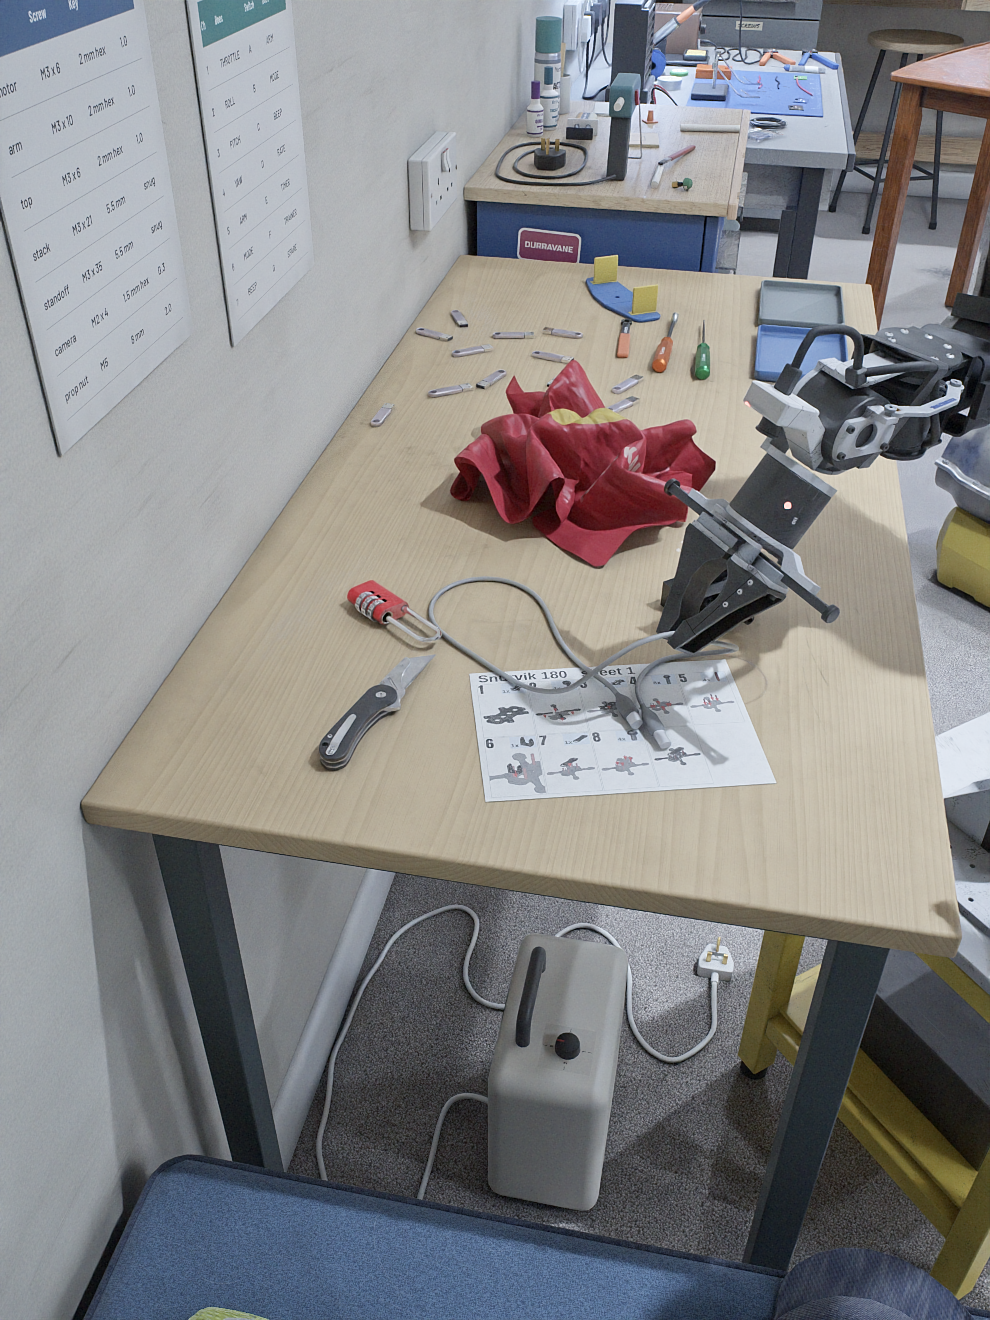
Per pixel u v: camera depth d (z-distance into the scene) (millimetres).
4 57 641
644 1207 1383
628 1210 1380
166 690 935
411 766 865
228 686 939
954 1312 871
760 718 910
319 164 1146
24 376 705
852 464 826
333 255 1219
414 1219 934
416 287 1554
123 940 933
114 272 786
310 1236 921
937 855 796
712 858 794
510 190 1730
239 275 986
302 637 992
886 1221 1369
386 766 865
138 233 811
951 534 2342
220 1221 930
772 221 4267
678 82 2581
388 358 1459
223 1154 1227
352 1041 1562
